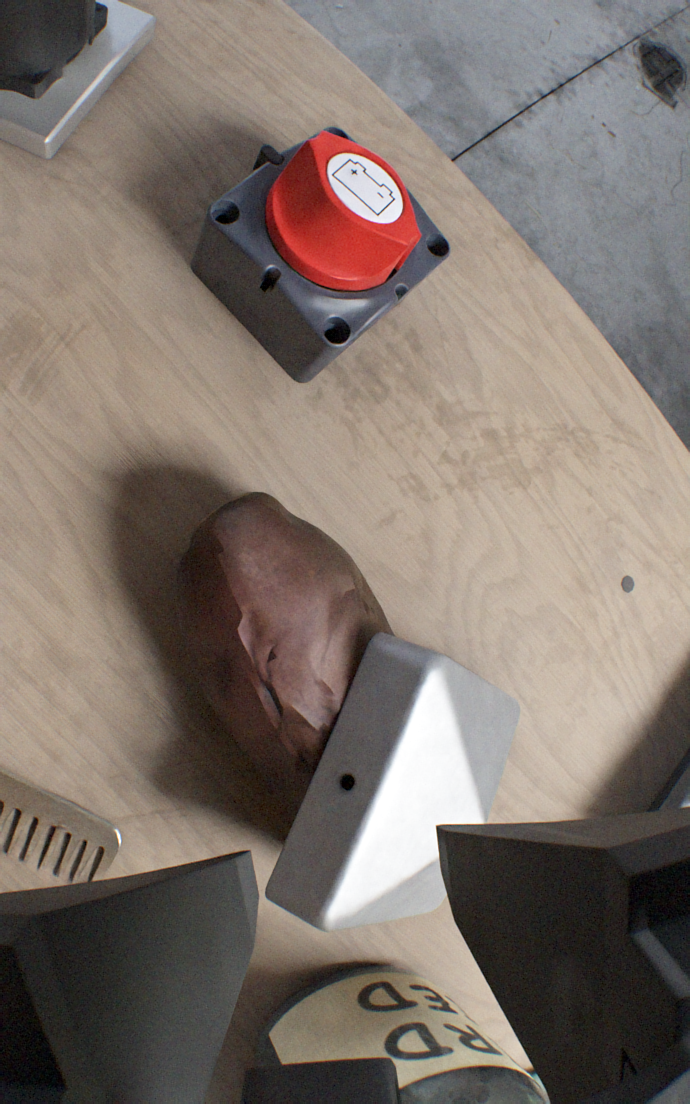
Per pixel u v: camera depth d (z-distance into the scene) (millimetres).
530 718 299
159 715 251
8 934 52
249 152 279
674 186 1542
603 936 56
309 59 293
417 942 275
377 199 212
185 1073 74
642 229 1482
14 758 233
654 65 1590
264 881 257
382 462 286
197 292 268
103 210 258
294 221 220
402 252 217
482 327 307
